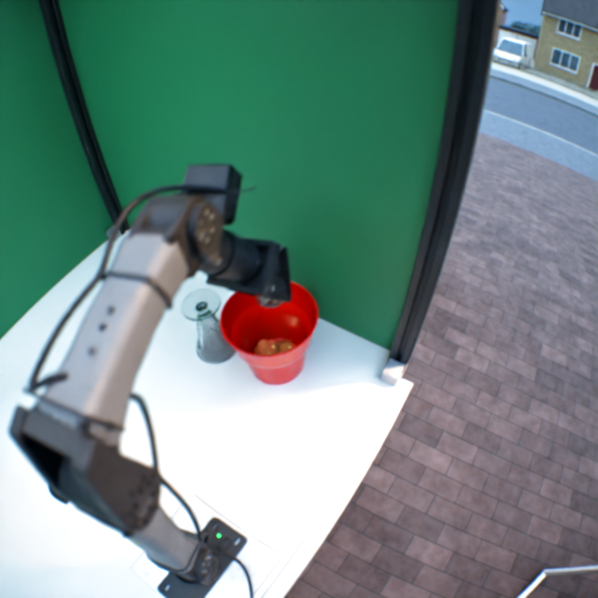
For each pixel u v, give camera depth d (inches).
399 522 48.27
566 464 50.10
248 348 29.66
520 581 37.67
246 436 25.62
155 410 27.02
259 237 29.73
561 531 41.82
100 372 8.46
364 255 24.49
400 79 14.58
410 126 16.17
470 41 10.55
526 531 43.46
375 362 29.59
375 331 29.64
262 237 29.51
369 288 26.50
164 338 31.95
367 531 47.74
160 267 10.73
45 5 19.57
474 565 41.35
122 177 36.07
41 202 31.78
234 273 17.35
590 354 65.64
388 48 13.67
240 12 15.64
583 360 64.84
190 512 12.87
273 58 17.16
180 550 13.10
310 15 14.15
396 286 24.75
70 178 34.01
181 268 11.88
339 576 42.88
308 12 14.06
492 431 57.23
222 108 21.84
